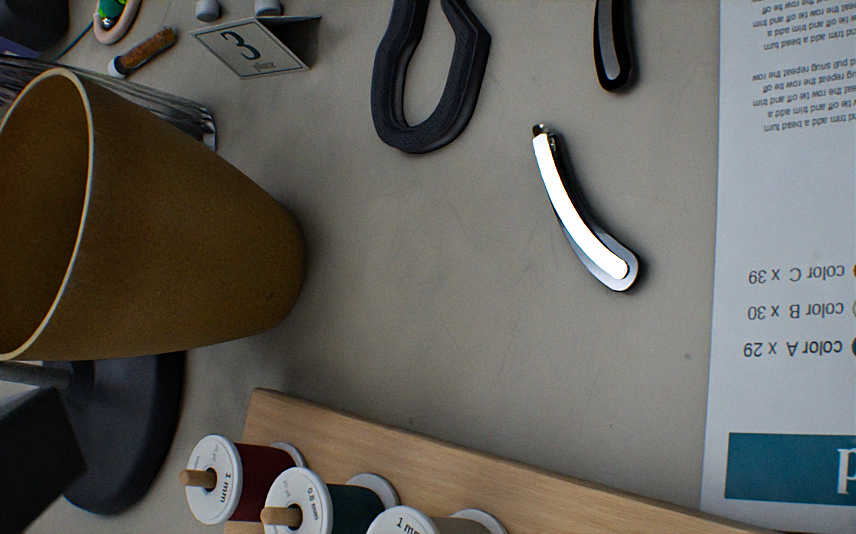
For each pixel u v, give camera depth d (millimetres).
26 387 830
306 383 586
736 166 422
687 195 439
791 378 389
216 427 637
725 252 419
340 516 471
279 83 657
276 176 640
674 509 396
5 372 662
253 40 631
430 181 547
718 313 417
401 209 558
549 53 507
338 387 567
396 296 549
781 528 380
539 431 470
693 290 429
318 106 624
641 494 428
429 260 537
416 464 490
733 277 415
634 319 447
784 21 417
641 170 458
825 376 379
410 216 553
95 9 871
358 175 587
